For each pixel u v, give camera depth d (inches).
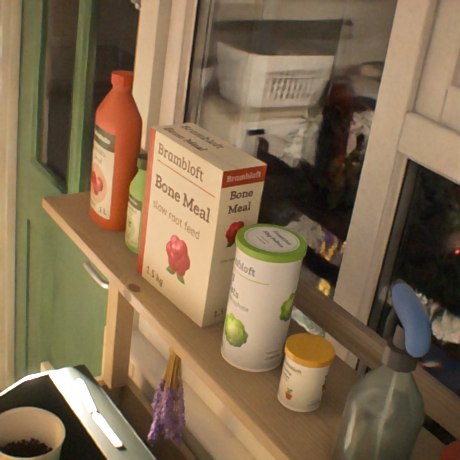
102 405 54.33
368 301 43.36
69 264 84.36
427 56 37.57
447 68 36.65
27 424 56.78
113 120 45.72
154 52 56.53
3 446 56.16
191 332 39.66
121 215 48.24
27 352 102.91
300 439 33.19
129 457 49.94
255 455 54.47
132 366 65.29
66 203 51.56
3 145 92.76
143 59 57.93
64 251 85.07
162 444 58.40
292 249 35.17
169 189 40.31
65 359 90.74
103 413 53.56
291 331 41.04
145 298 42.04
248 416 34.24
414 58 37.32
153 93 58.03
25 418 56.56
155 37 56.05
